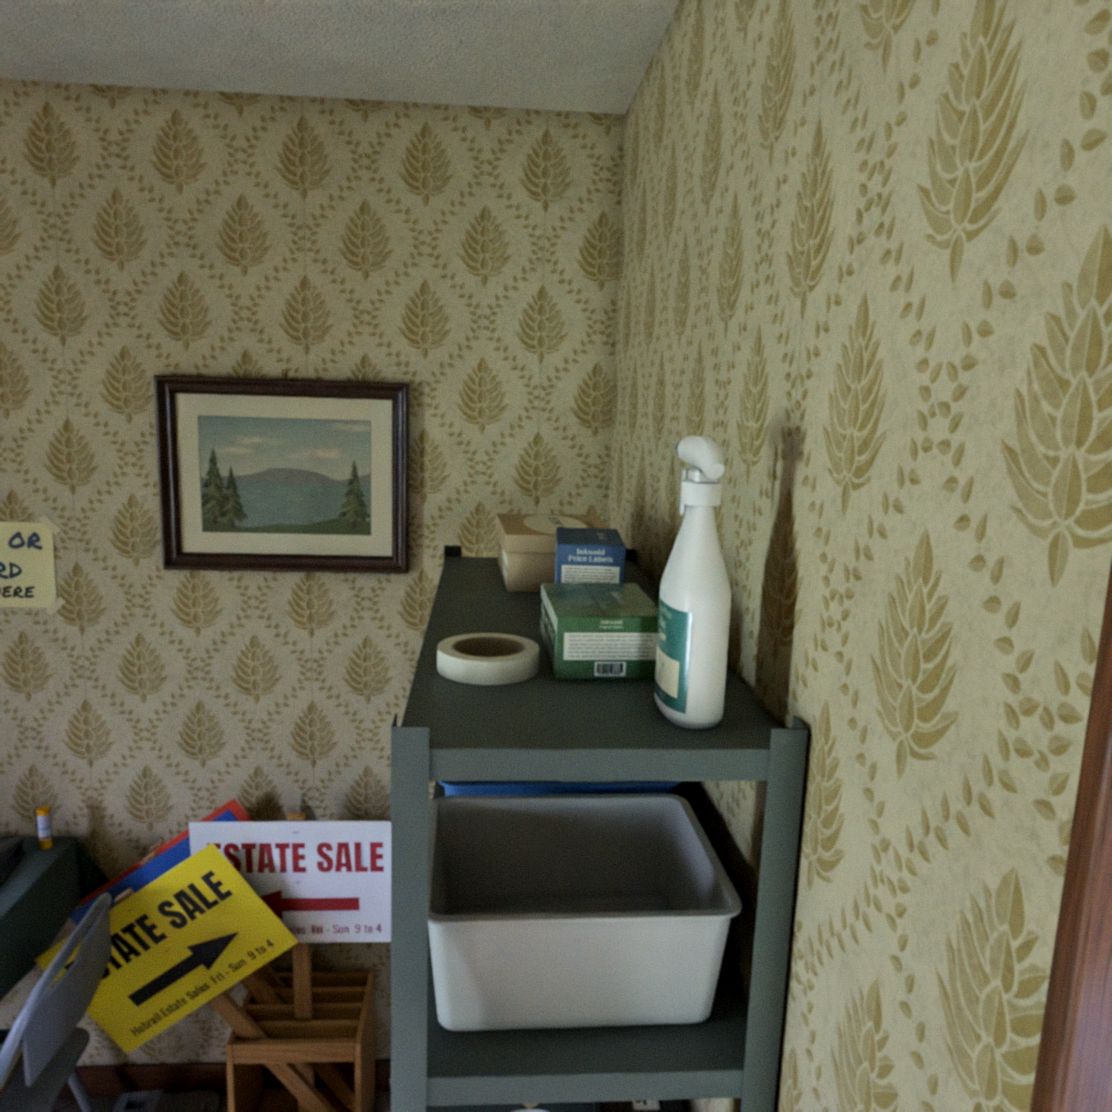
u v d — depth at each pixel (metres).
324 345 1.958
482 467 2.031
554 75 1.698
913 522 0.587
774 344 0.880
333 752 2.129
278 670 2.083
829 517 0.730
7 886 1.876
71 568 2.007
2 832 2.108
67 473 1.969
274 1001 2.105
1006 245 0.487
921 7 0.590
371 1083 2.195
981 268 0.511
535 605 1.259
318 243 1.918
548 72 1.684
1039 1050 0.424
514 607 1.243
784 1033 0.813
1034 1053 0.449
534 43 1.548
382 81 1.762
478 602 1.266
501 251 1.948
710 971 0.856
